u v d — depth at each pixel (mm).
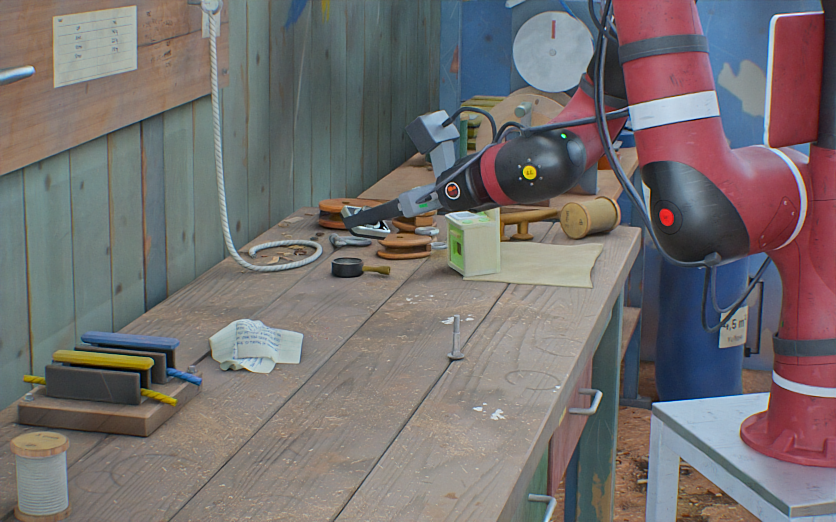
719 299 4718
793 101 2020
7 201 2264
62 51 2350
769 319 5227
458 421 2179
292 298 2760
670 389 4834
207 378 2339
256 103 3267
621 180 2131
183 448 2066
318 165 3713
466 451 2071
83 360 2143
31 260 2349
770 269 5189
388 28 4241
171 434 2114
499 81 5251
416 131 2319
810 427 2106
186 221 2939
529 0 3655
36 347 2384
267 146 3350
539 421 2183
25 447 1816
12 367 2314
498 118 3578
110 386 2131
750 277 4804
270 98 3347
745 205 2001
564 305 2741
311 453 2057
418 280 2887
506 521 1933
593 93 2297
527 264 2988
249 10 3186
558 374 2380
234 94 3136
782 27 1983
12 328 2306
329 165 3799
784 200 2047
